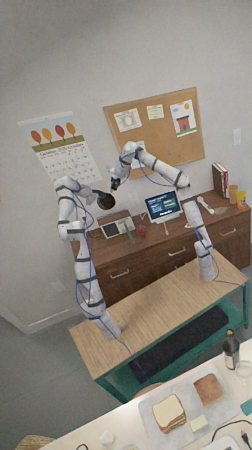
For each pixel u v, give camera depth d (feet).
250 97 6.723
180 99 5.980
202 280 6.442
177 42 5.323
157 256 6.892
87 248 4.436
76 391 7.171
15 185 5.637
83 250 4.376
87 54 4.837
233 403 3.853
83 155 5.838
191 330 7.214
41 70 4.699
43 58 4.615
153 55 5.282
